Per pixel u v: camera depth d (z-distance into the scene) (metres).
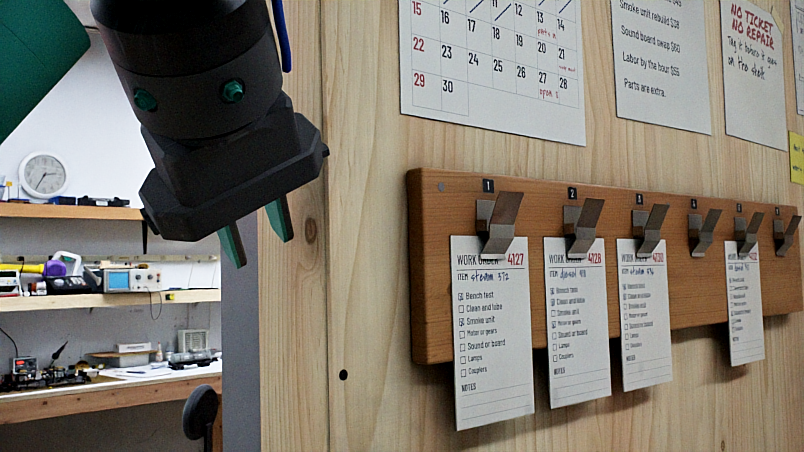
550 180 0.667
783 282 0.996
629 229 0.747
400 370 0.558
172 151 0.417
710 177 0.919
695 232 0.820
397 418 0.553
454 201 0.579
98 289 3.742
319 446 0.522
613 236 0.727
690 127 0.890
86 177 4.016
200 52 0.362
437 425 0.580
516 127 0.668
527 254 0.633
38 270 3.740
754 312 0.926
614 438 0.741
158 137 0.427
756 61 1.033
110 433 4.009
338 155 0.532
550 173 0.700
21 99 0.298
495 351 0.597
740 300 0.902
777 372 1.014
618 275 0.726
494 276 0.603
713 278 0.862
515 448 0.640
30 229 3.810
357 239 0.539
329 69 0.532
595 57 0.764
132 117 4.210
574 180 0.725
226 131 0.400
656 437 0.794
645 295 0.756
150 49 0.357
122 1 0.357
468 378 0.574
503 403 0.599
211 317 4.452
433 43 0.603
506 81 0.663
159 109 0.387
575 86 0.734
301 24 0.551
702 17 0.931
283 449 0.557
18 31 0.286
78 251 3.962
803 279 1.098
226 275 0.724
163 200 0.447
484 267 0.596
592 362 0.686
